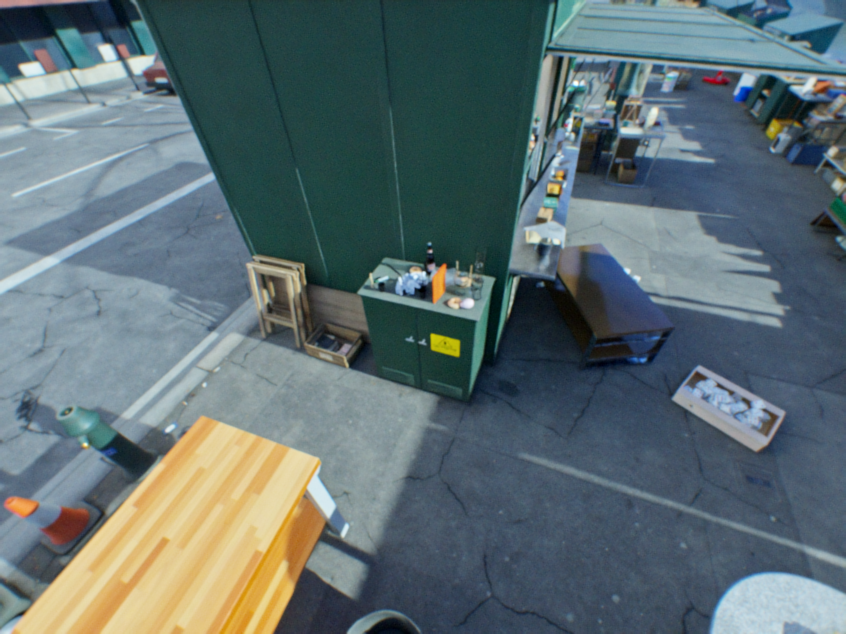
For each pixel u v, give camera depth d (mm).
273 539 1379
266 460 1600
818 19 7575
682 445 2431
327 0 1650
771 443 2408
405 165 2067
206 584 1273
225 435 1701
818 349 2962
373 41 1690
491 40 1529
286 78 1974
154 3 1957
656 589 1875
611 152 6360
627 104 5195
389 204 2290
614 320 2708
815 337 3057
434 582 1946
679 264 3895
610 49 1493
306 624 1843
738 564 1934
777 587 1000
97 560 1344
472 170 1943
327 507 1813
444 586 1931
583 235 4415
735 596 991
